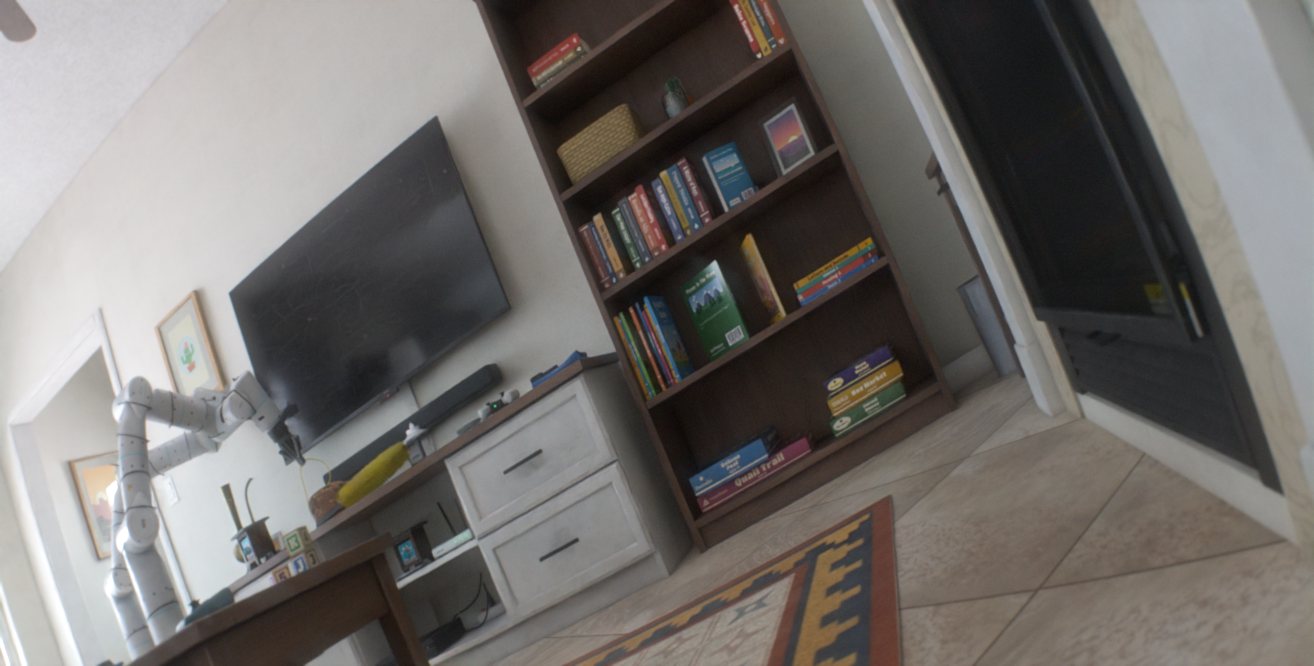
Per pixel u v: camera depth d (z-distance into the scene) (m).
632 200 2.664
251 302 3.264
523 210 3.048
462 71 3.095
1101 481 1.145
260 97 3.343
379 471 2.786
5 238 3.673
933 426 2.370
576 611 2.650
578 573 2.584
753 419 2.844
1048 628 0.845
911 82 1.704
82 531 4.355
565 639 2.458
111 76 3.277
